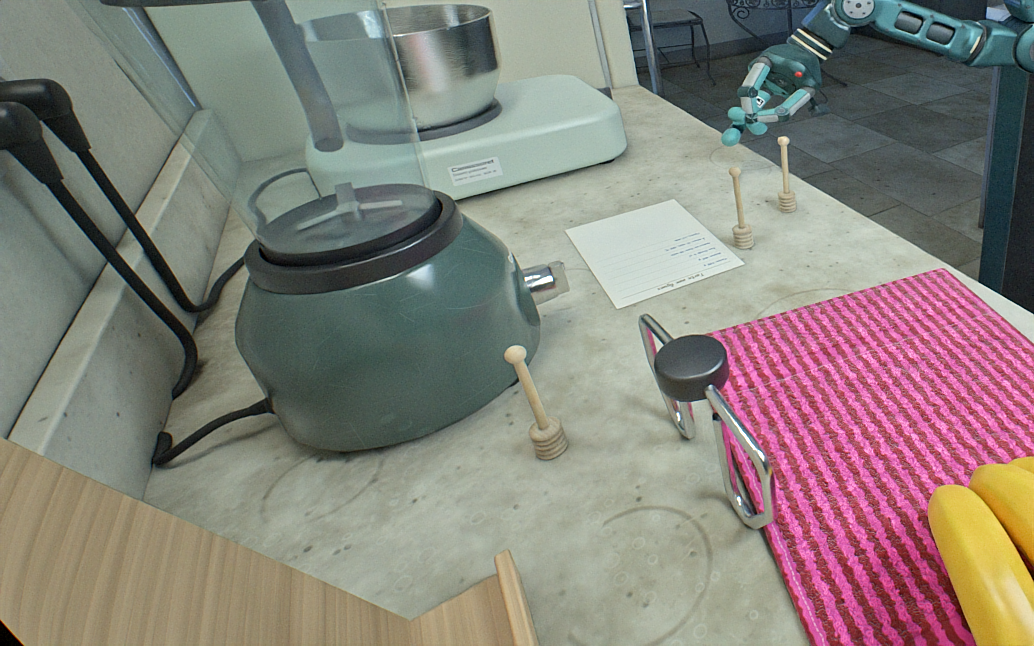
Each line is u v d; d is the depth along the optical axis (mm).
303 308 398
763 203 771
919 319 554
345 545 385
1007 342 523
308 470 435
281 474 433
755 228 716
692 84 3936
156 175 696
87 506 222
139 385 464
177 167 709
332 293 402
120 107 677
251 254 416
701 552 371
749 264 650
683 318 572
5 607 174
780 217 738
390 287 413
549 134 815
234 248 712
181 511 412
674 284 619
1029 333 538
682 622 338
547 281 532
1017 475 328
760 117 789
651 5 4069
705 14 4303
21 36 547
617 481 417
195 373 528
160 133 753
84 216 462
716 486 411
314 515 404
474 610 336
